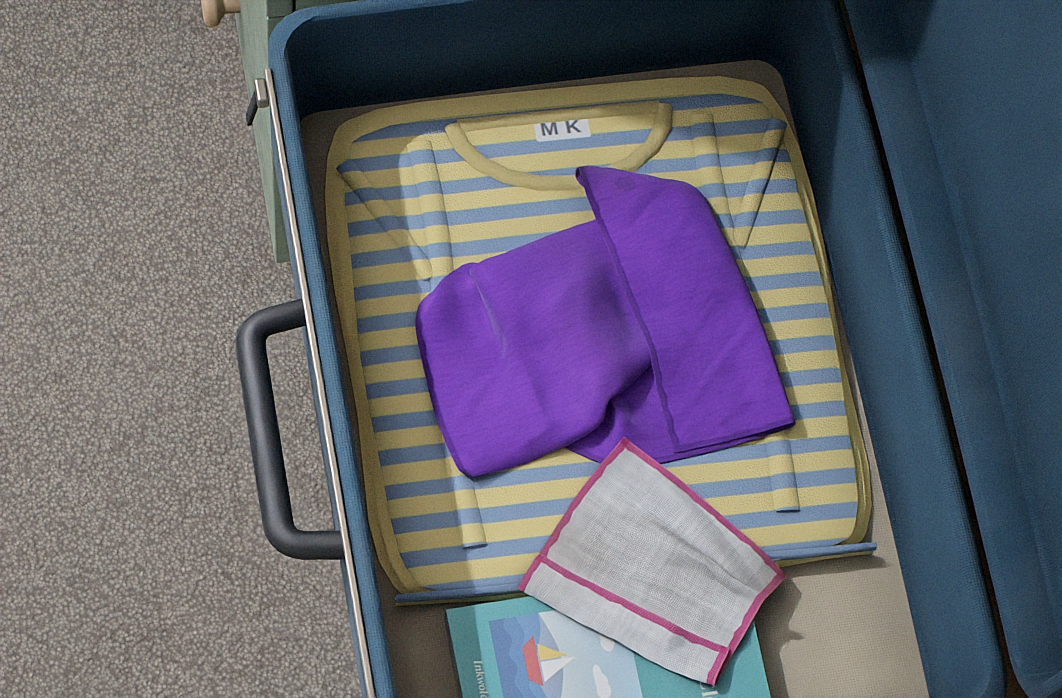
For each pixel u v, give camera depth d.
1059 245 1.283
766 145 1.522
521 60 1.527
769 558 1.448
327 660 1.933
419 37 1.481
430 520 1.457
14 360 2.004
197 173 2.050
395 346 1.487
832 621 1.456
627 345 1.468
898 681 1.445
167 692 1.927
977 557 1.350
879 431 1.477
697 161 1.521
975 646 1.347
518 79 1.551
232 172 2.050
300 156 1.418
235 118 2.064
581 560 1.447
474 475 1.456
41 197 2.045
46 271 2.026
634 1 1.472
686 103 1.534
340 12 1.445
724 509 1.458
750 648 1.430
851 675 1.446
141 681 1.929
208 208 2.041
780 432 1.469
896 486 1.458
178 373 2.000
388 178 1.519
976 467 1.352
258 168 2.051
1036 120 1.289
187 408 1.992
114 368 2.002
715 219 1.497
